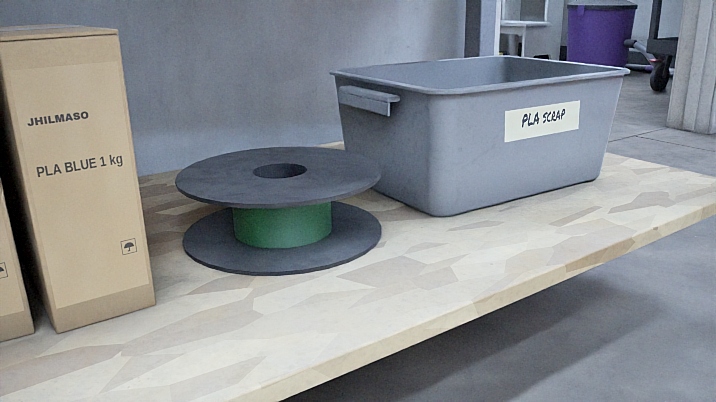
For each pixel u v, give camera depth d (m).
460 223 0.631
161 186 0.773
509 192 0.681
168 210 0.685
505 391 0.650
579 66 0.783
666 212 0.651
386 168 0.696
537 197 0.706
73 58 0.390
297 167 0.614
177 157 0.879
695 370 0.676
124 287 0.452
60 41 0.382
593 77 0.680
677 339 0.738
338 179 0.560
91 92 0.402
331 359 0.402
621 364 0.692
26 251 0.493
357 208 0.669
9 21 0.711
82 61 0.394
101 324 0.445
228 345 0.417
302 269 0.522
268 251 0.560
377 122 0.686
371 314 0.455
